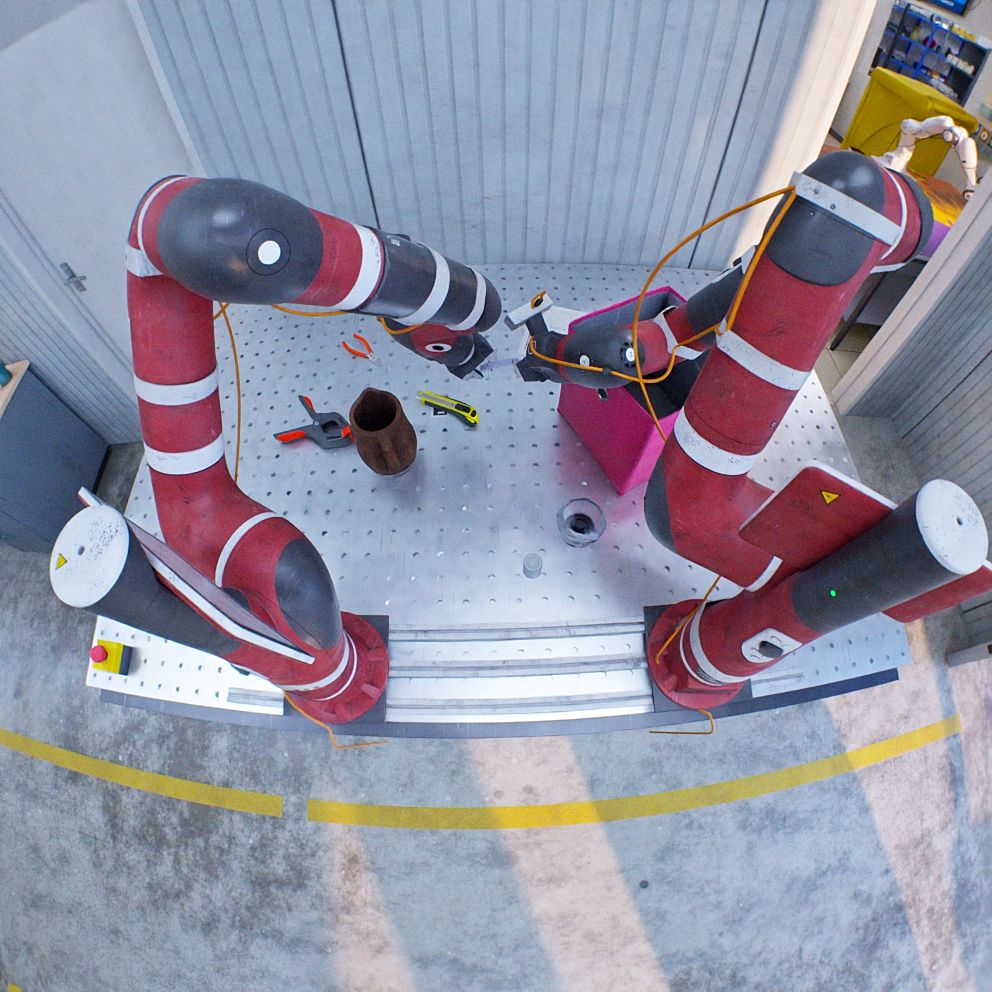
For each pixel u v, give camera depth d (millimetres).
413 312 507
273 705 785
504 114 988
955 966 891
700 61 829
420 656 861
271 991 1063
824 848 1271
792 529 428
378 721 772
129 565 287
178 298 420
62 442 1764
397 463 924
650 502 594
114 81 781
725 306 575
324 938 1187
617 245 1360
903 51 4496
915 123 1868
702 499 526
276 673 549
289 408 1138
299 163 1058
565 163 1115
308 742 1529
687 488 528
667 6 718
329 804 1426
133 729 1505
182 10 626
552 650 864
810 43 729
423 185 1163
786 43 745
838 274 312
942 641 1598
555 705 794
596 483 1025
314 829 1381
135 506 1015
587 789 1453
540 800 1441
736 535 533
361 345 1231
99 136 906
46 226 1104
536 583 925
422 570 941
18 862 1143
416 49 824
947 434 1763
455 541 969
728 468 487
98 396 1806
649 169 1119
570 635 848
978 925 958
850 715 1501
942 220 1946
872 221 277
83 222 1141
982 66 2928
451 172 1133
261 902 1234
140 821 1331
